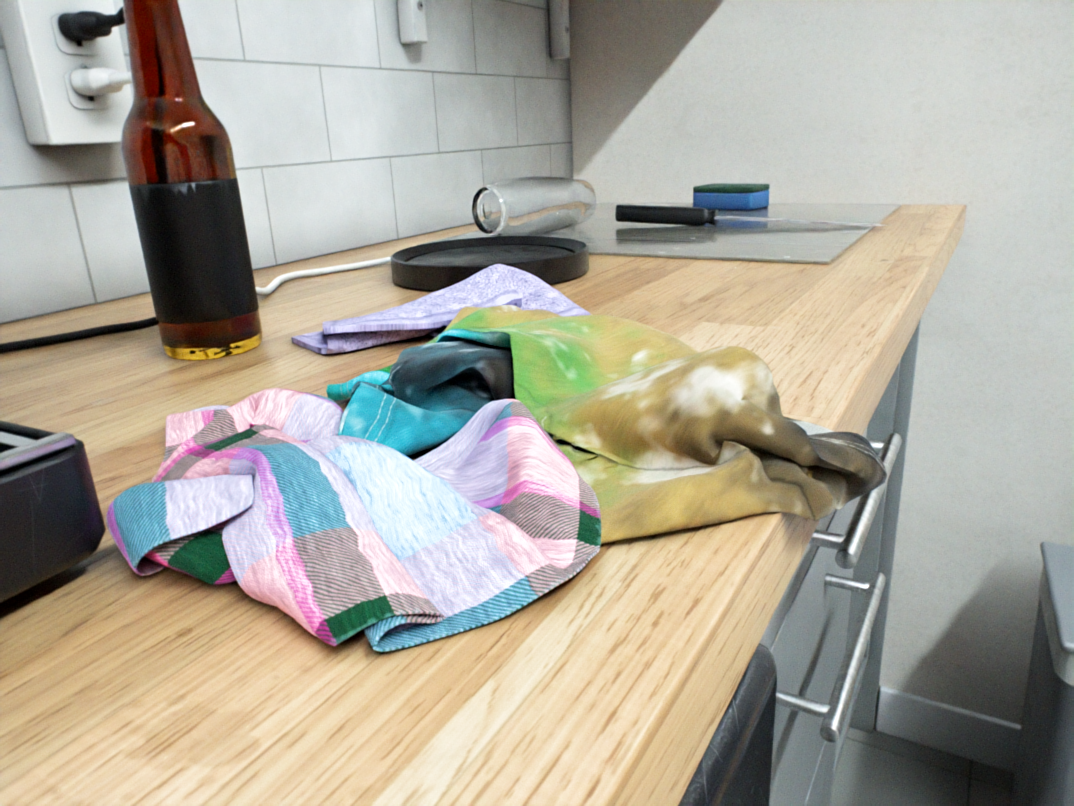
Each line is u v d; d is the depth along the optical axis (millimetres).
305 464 256
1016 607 1224
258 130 796
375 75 928
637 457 297
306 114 847
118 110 634
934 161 1096
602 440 307
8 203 606
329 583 210
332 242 903
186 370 466
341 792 161
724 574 231
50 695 193
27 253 623
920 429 1214
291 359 479
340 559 218
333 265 823
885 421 1195
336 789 161
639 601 220
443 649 203
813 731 710
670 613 214
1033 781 990
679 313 548
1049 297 1077
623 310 564
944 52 1052
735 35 1175
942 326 1155
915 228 891
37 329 591
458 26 1050
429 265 652
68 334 546
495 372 335
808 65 1138
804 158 1179
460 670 195
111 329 564
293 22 816
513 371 341
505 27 1142
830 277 645
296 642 209
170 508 241
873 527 1255
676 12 1207
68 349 528
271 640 210
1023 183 1052
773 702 299
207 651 207
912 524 1265
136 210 462
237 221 481
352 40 890
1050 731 928
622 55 1269
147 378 453
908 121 1097
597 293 626
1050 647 945
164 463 328
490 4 1104
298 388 422
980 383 1153
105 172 668
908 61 1075
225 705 187
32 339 533
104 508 292
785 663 540
